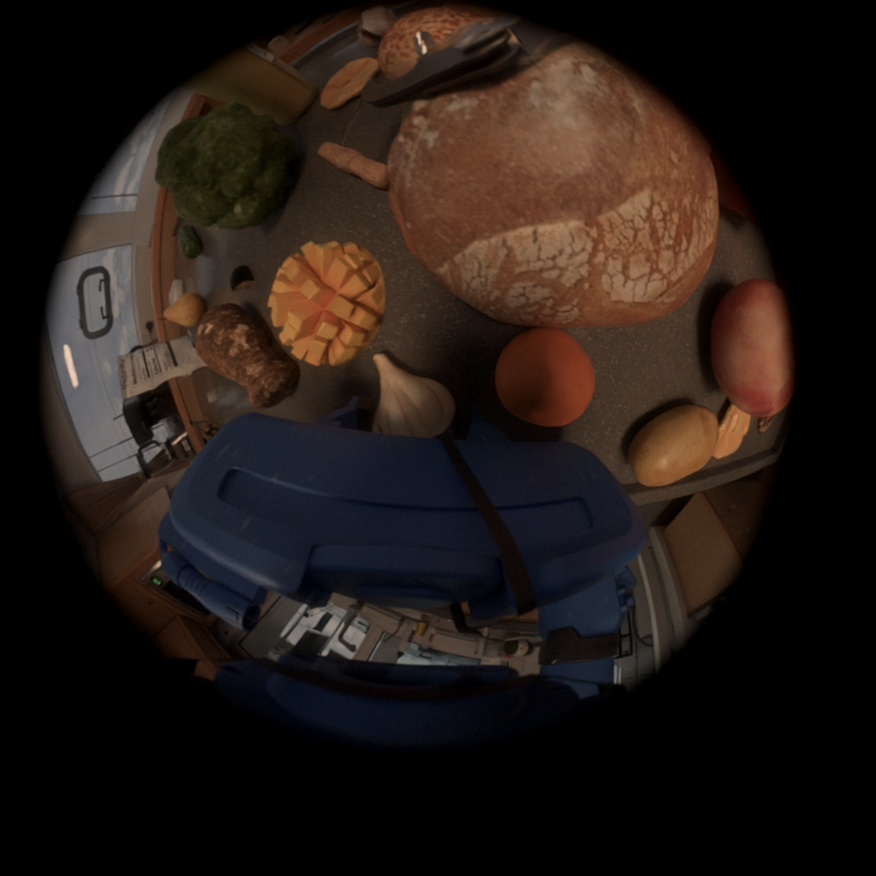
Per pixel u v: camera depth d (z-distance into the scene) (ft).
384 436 0.304
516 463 0.267
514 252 0.185
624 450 0.389
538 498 0.211
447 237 0.213
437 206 0.187
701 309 0.193
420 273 0.453
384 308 0.516
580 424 0.425
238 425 0.265
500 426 0.509
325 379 0.679
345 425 0.398
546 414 0.308
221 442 0.224
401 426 0.385
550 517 0.191
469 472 0.227
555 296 0.210
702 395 0.238
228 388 1.114
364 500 0.202
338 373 0.647
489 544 0.168
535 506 0.208
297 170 0.441
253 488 0.187
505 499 0.212
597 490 0.206
